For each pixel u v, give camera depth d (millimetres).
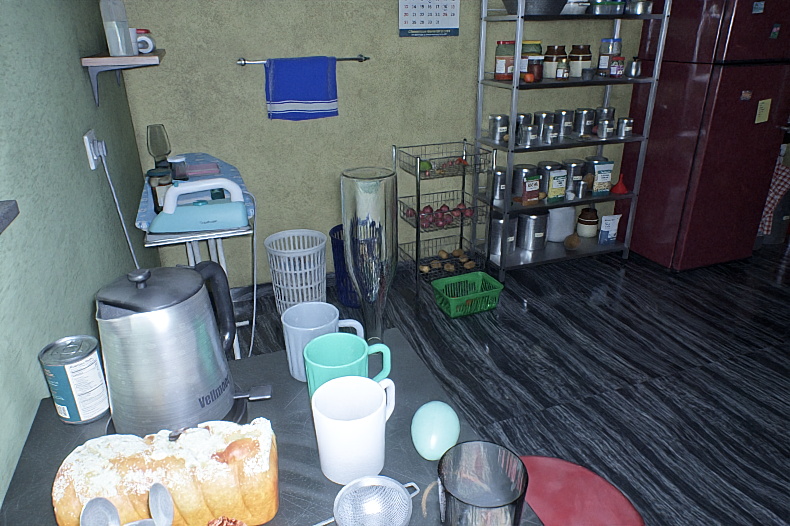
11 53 893
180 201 1786
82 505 516
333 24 2649
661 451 1903
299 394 774
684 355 2456
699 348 2508
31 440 693
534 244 3302
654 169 3239
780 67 2871
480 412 2109
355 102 2829
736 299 2952
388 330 936
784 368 2353
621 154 3574
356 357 746
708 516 1648
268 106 2642
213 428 590
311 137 2817
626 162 3443
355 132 2889
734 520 1634
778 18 2742
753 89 2862
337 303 2969
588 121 3194
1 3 882
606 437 1972
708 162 2944
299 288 2719
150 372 603
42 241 898
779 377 2293
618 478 1792
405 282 3205
